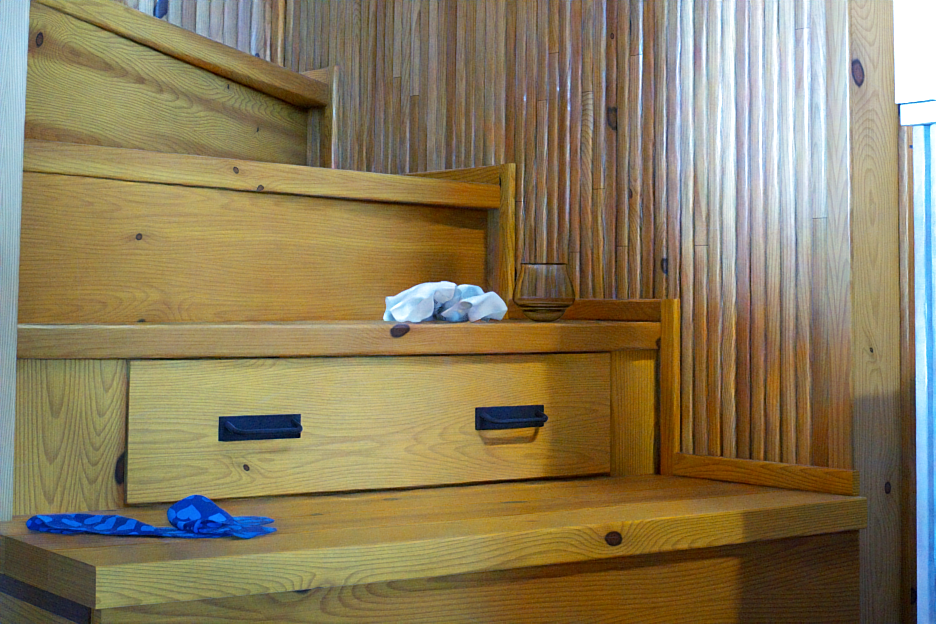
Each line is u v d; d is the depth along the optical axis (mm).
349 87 3618
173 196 2477
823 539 2391
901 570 2492
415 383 2517
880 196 2532
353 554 1936
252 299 2614
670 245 2797
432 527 2100
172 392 2290
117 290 2369
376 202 2902
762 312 2626
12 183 2140
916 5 2083
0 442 2100
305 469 2398
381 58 3526
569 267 2997
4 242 2127
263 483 2357
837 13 2540
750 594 2303
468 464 2559
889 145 2553
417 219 3001
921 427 2050
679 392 2745
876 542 2466
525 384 2633
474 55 3274
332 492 2443
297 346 2386
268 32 3866
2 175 2133
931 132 2089
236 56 3116
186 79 2970
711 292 2714
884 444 2493
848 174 2499
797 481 2516
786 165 2609
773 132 2636
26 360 2175
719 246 2711
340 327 2430
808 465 2515
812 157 2569
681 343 2760
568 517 2206
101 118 2589
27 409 2169
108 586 1761
